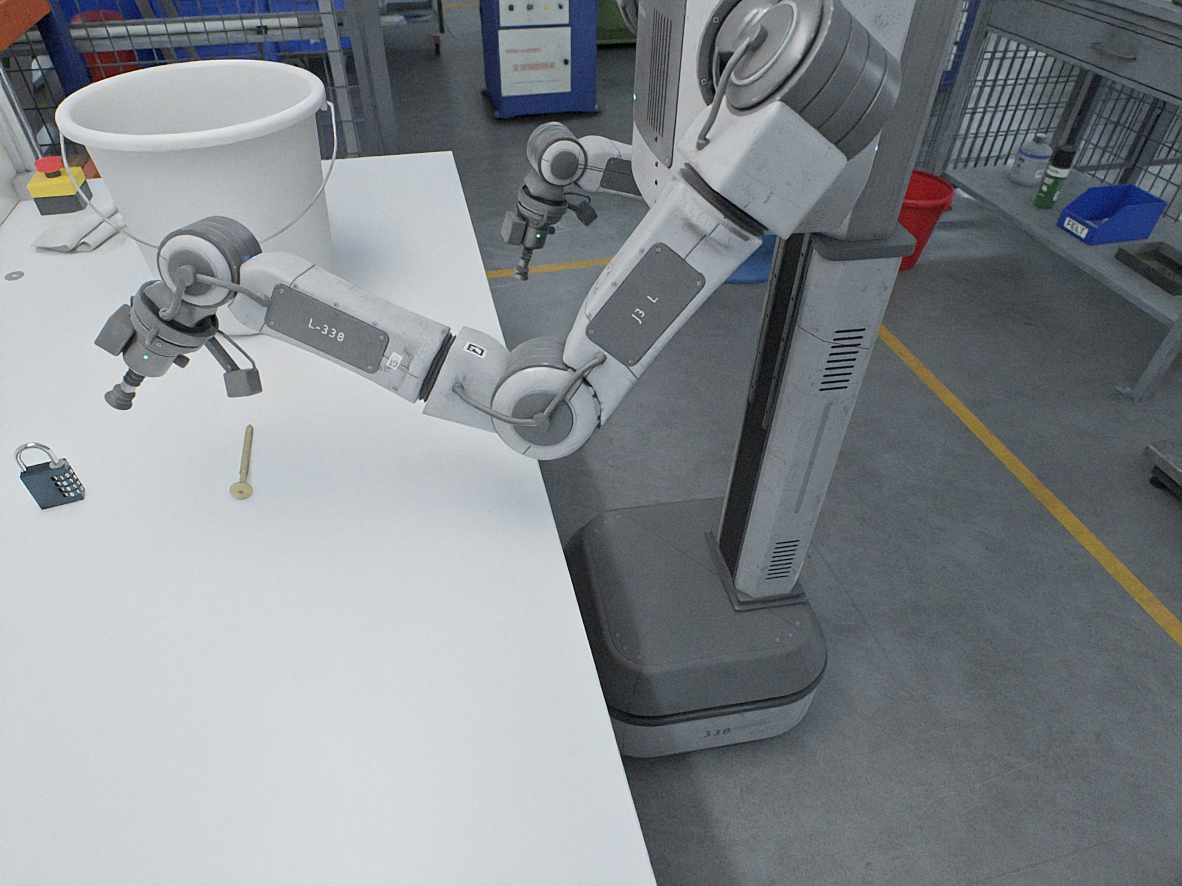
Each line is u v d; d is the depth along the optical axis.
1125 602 1.600
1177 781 1.307
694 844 1.218
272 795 0.545
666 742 1.238
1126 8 1.941
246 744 0.573
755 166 0.525
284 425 0.855
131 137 0.770
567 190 3.144
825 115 0.513
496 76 3.681
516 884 0.505
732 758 1.328
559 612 0.671
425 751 0.573
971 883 1.180
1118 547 1.718
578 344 0.622
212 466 0.802
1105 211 2.462
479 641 0.647
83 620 0.653
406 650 0.639
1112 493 1.851
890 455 1.940
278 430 0.848
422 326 0.653
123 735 0.576
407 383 0.644
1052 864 1.202
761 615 1.244
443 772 0.561
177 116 0.988
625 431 1.989
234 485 0.754
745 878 1.181
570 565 1.372
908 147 0.765
